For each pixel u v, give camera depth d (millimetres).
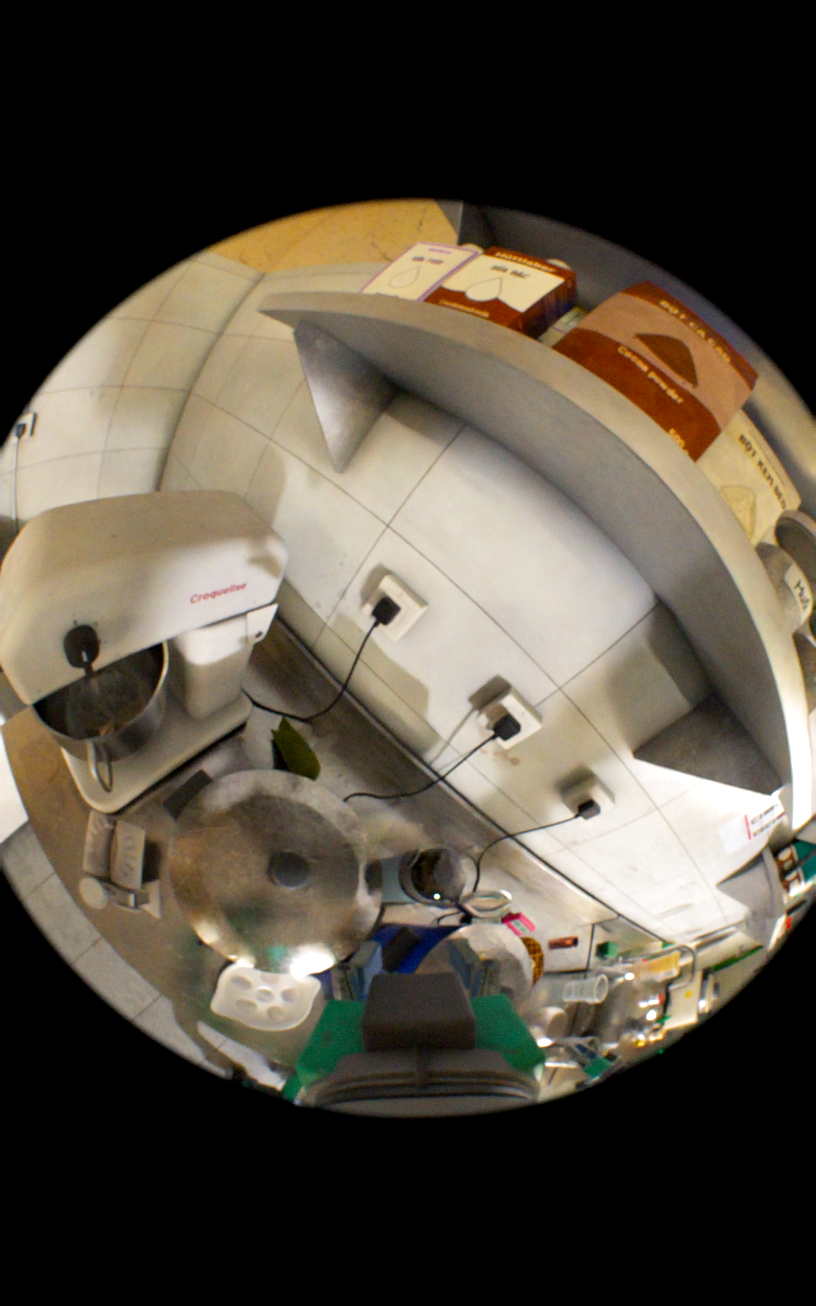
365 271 208
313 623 611
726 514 87
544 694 460
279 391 420
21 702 290
